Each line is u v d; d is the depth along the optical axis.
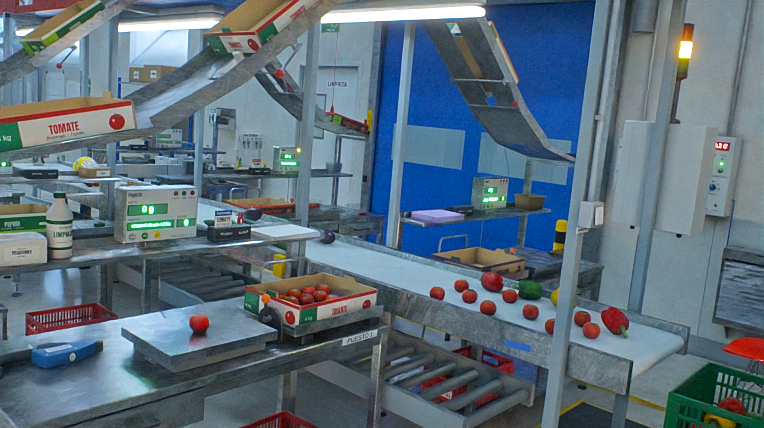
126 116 1.853
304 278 2.599
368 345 2.433
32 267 1.860
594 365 1.995
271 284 2.472
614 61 5.031
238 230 2.442
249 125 8.382
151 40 10.596
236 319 2.195
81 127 1.764
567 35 5.363
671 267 4.956
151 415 1.775
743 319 4.476
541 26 5.515
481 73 3.336
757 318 4.417
